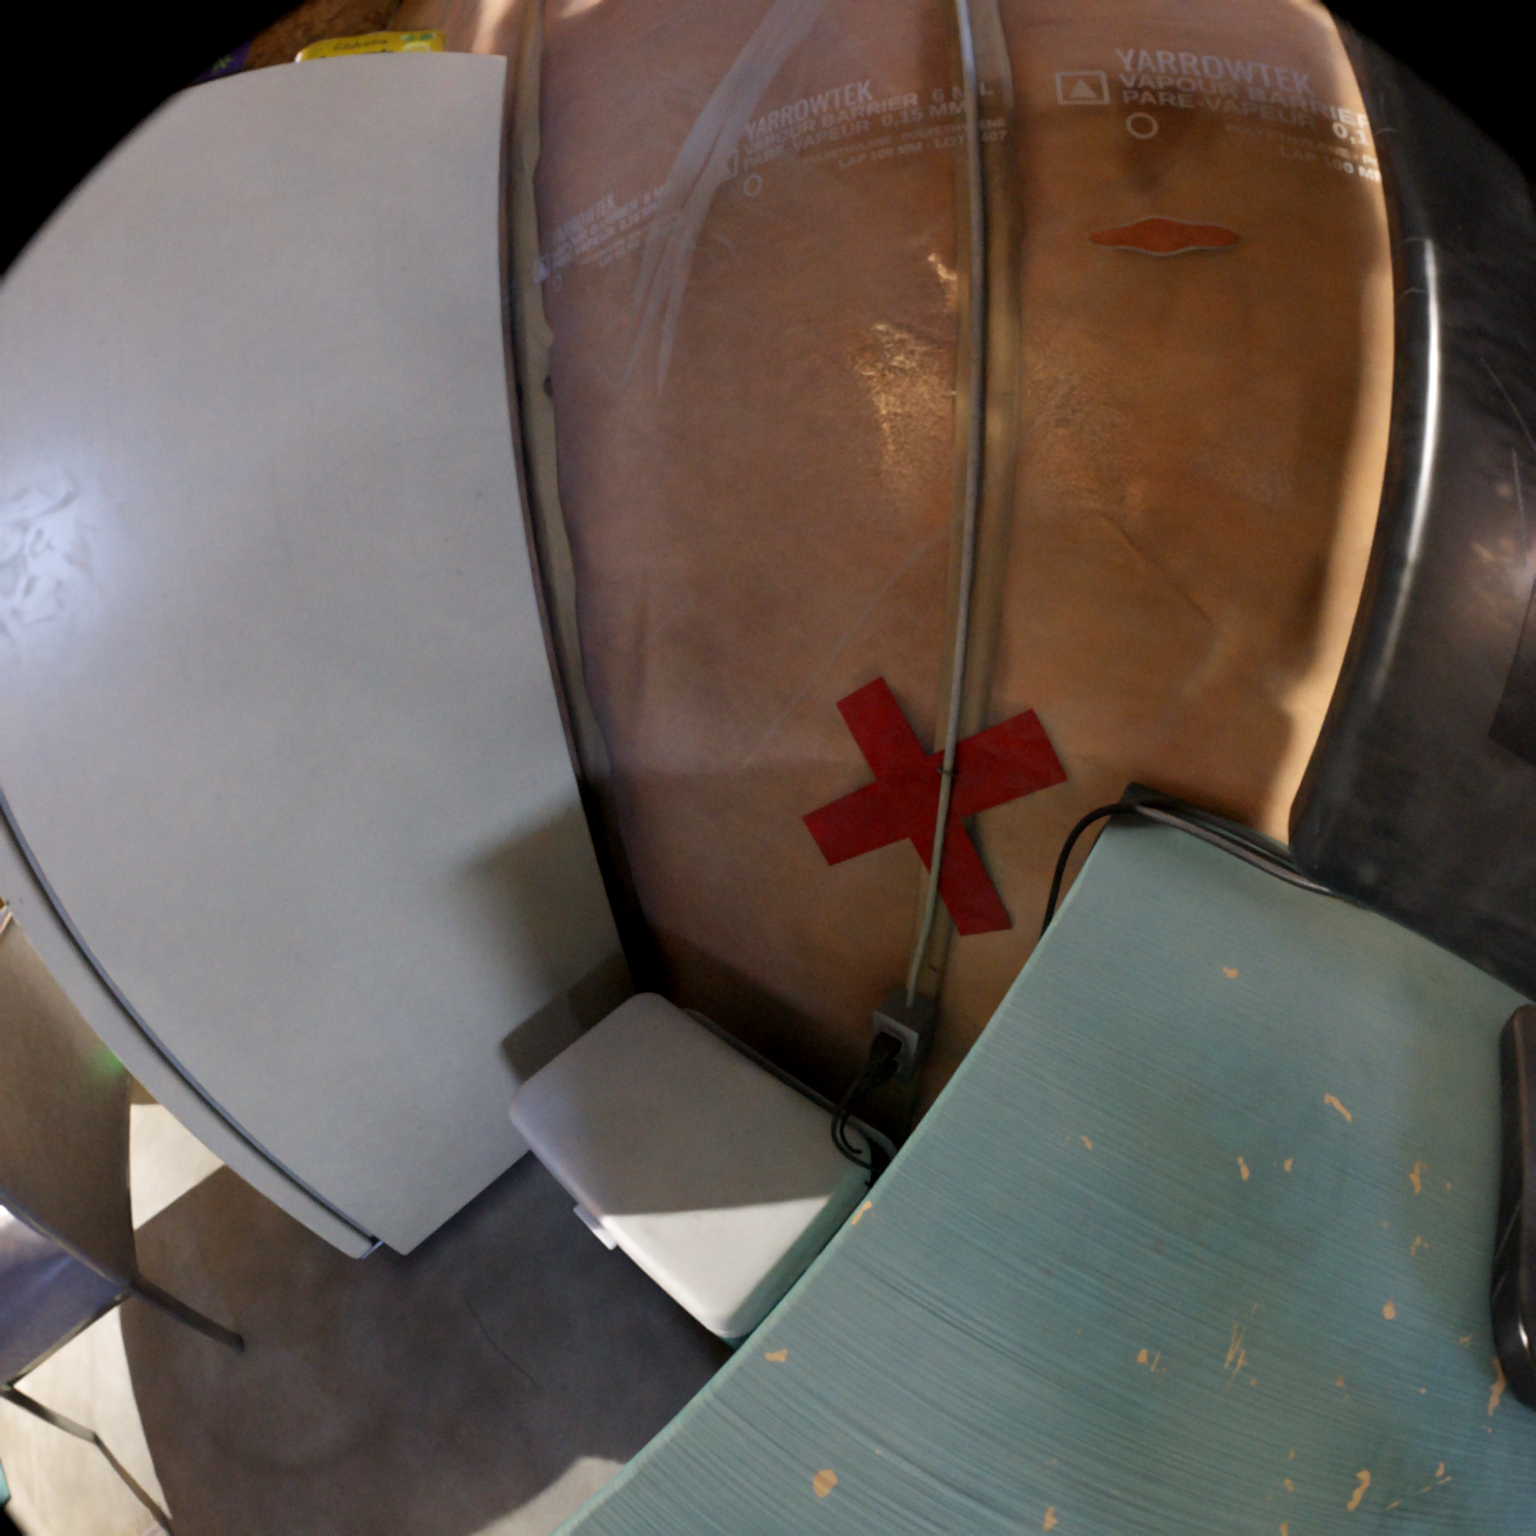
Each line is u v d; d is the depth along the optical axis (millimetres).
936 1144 181
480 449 467
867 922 657
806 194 263
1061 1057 205
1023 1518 90
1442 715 92
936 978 629
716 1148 630
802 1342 134
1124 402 262
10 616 134
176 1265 611
